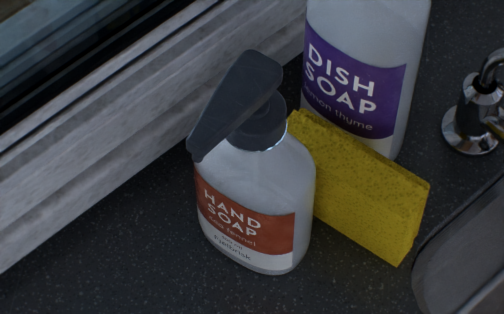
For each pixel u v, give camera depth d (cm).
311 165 63.2
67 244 71.9
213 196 65.3
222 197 64.6
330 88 68.1
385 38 61.5
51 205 68.2
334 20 62.7
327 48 65.2
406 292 70.0
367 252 71.5
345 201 68.1
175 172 74.6
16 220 67.6
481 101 70.9
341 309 69.5
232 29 70.2
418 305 70.9
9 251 67.6
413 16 61.0
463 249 77.6
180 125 72.1
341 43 63.8
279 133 60.0
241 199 63.4
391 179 66.4
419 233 72.1
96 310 69.5
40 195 67.5
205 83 72.7
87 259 71.4
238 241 68.0
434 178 74.2
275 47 74.3
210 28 69.2
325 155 67.3
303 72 70.2
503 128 71.5
